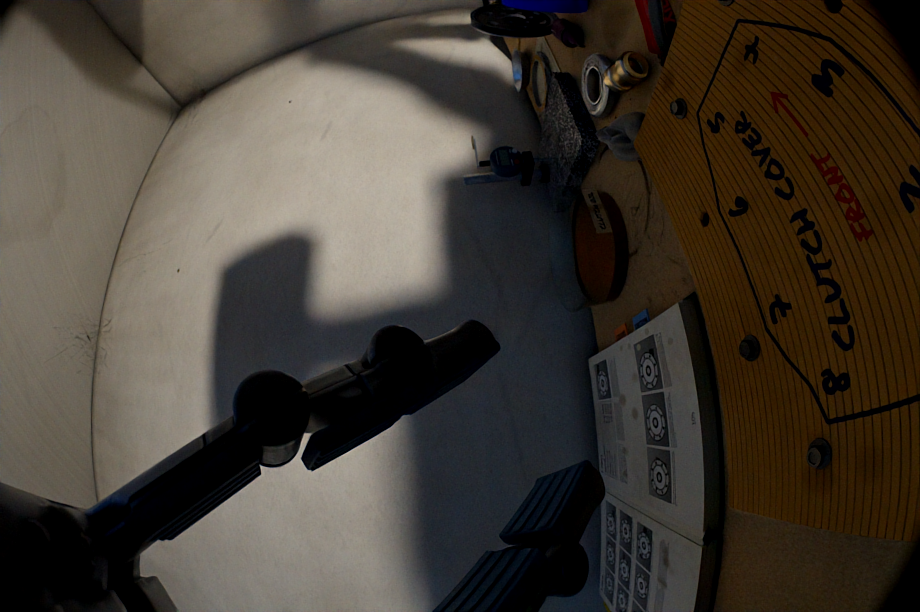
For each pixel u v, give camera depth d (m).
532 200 0.592
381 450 0.503
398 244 0.604
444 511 0.461
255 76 0.961
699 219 0.132
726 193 0.105
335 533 0.468
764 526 0.105
